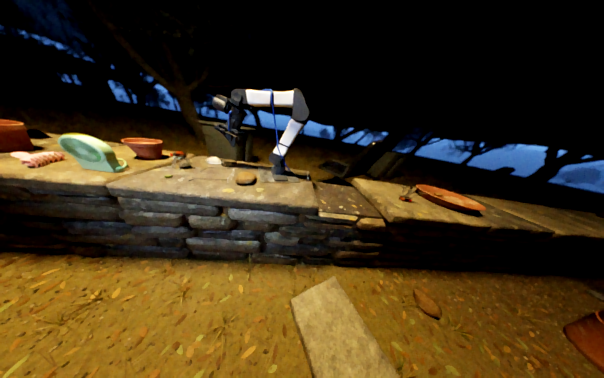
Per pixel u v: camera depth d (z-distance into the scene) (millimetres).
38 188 377
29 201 466
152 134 3125
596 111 2671
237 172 625
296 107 448
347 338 529
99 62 10450
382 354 506
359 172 1616
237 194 450
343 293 678
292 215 522
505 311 795
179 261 728
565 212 1075
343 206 624
